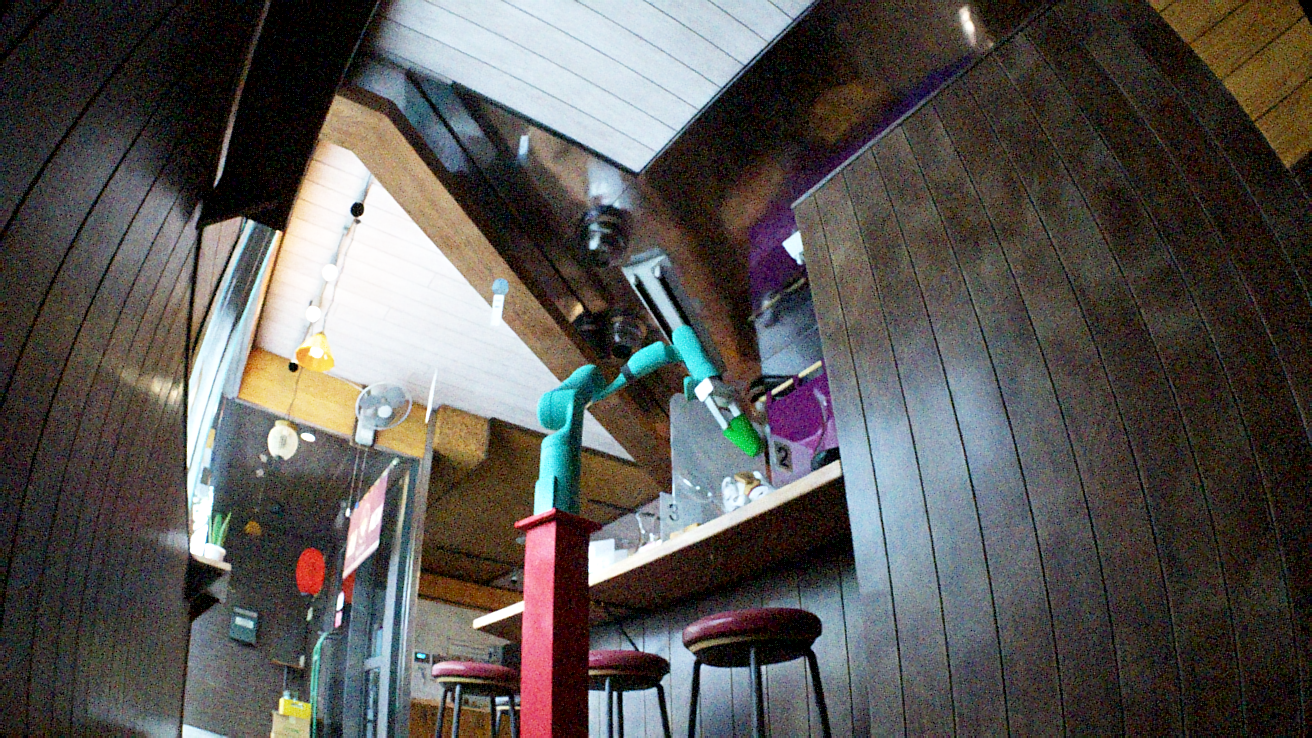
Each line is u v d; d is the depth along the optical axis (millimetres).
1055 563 921
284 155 736
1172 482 782
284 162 746
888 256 1453
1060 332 1038
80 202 296
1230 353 737
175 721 2091
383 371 3985
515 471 5199
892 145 1536
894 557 1202
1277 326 663
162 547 1231
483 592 7934
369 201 2816
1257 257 710
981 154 1291
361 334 3658
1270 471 631
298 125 700
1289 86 641
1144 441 846
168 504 1228
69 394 378
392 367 3951
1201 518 719
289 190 787
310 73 640
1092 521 888
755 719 1179
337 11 579
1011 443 1068
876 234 1504
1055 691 832
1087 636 824
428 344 3764
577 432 1555
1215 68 796
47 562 360
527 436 4714
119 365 535
